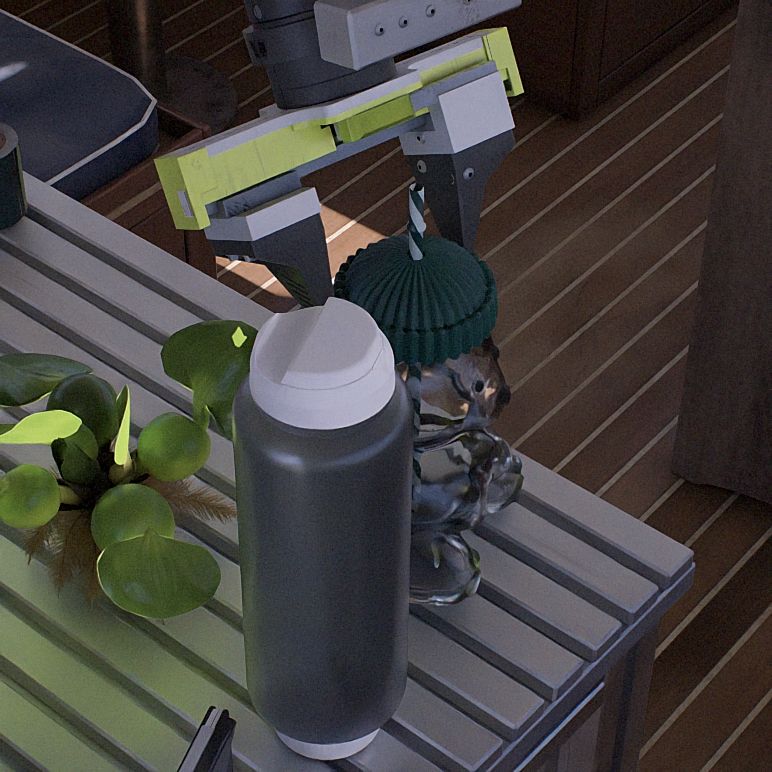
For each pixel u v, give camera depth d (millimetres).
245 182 849
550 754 992
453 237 925
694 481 2302
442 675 933
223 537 1000
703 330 2164
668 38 2984
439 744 902
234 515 999
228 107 2878
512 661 941
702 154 2814
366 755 897
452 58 906
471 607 965
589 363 2470
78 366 1000
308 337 756
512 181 2760
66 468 930
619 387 2437
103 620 957
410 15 791
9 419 1064
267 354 760
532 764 978
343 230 2671
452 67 907
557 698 935
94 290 1148
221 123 2846
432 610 965
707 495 2296
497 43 918
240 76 2954
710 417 2228
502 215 2700
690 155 2812
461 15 807
